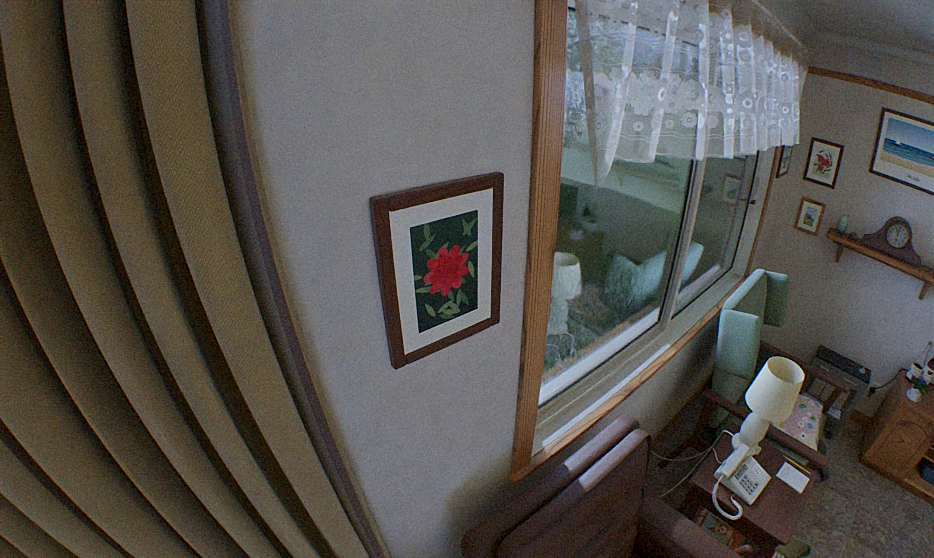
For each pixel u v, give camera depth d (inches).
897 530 48.15
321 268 19.73
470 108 21.56
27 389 8.27
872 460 62.77
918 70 47.58
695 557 39.53
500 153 24.13
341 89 16.86
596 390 52.49
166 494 13.88
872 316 71.41
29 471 8.60
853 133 65.52
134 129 10.29
